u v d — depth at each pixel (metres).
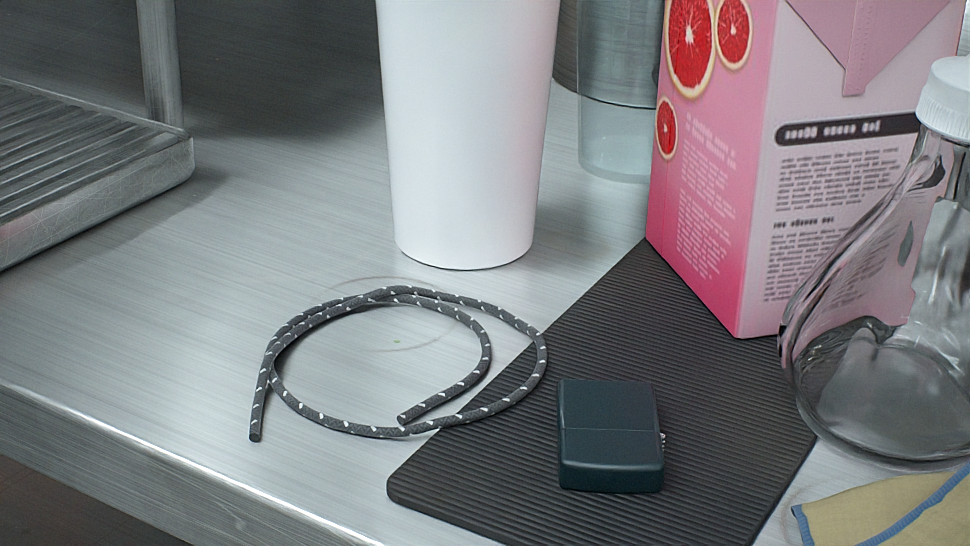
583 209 0.713
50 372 0.567
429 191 0.633
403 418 0.538
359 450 0.524
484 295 0.632
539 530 0.479
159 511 0.536
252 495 0.502
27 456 0.570
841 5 0.531
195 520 0.525
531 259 0.664
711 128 0.584
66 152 0.704
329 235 0.681
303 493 0.501
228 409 0.546
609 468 0.493
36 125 0.734
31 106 0.762
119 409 0.545
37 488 1.518
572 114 0.828
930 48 0.553
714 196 0.590
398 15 0.599
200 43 0.924
